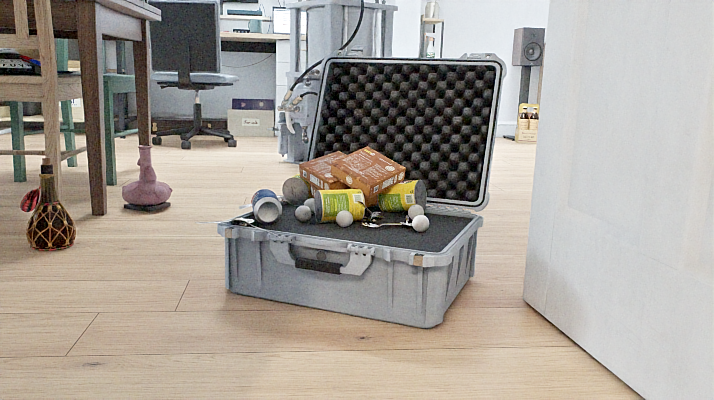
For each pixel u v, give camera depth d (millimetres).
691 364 859
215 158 3463
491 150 1553
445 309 1291
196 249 1710
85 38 1932
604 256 1065
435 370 1051
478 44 5060
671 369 900
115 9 2200
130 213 2104
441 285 1197
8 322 1190
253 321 1232
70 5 1924
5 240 1738
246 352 1096
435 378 1023
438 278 1188
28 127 4794
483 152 1561
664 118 911
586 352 1139
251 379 1000
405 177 1643
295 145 3373
